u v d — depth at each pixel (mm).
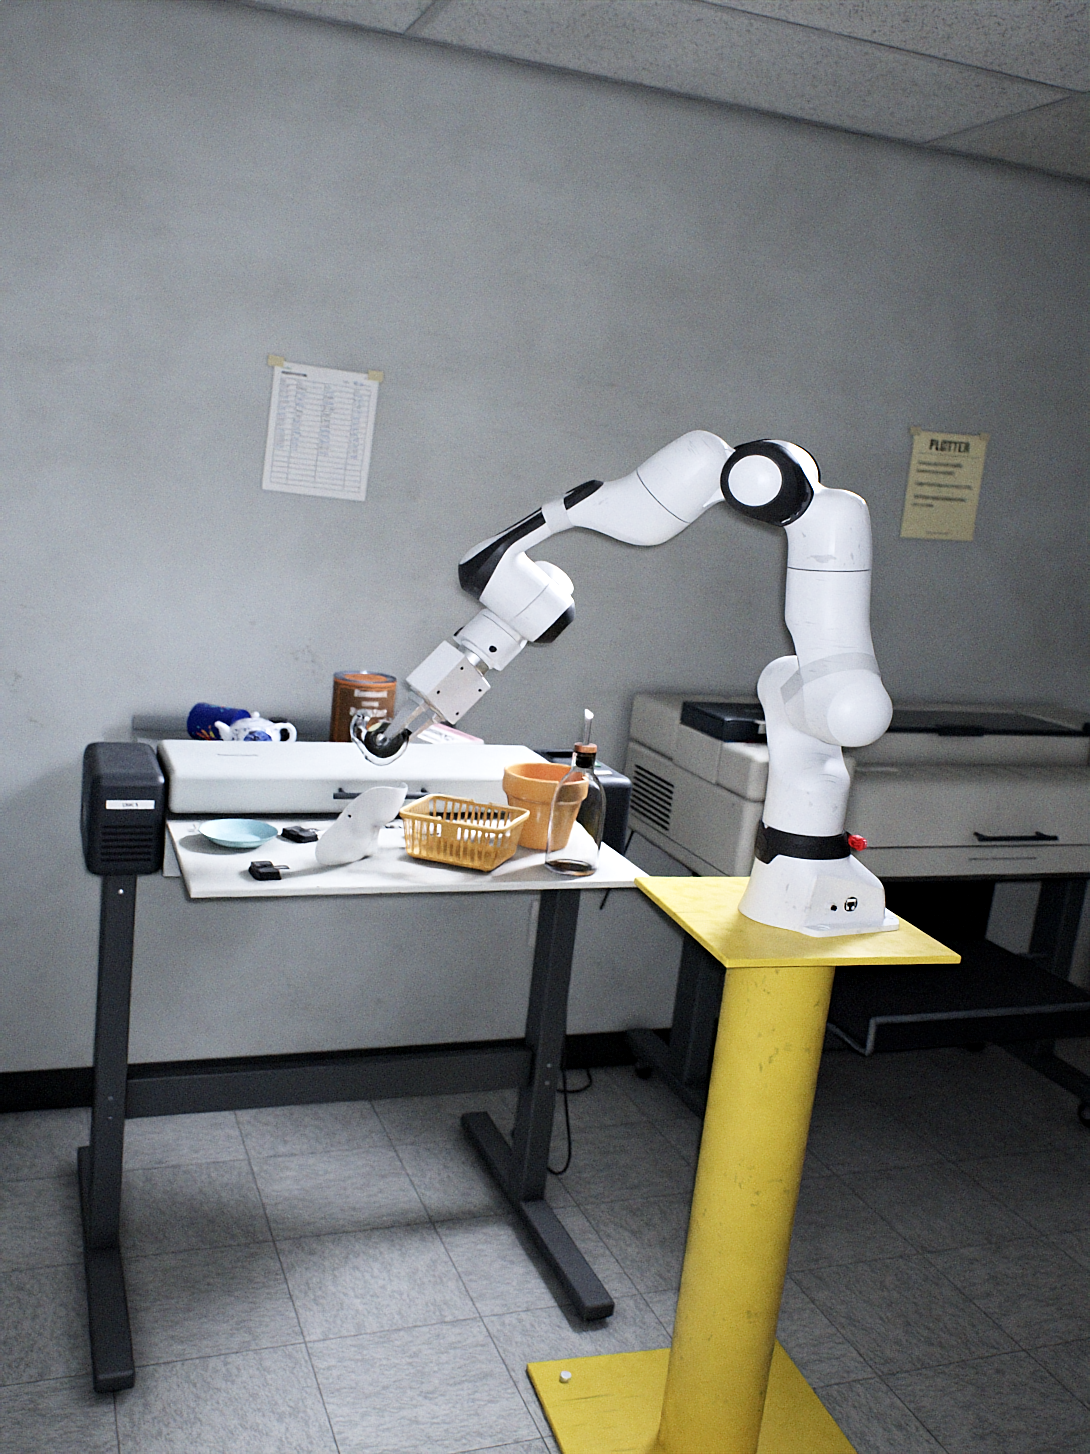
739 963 1703
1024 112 2779
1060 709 3537
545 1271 2501
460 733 2697
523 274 2868
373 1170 2797
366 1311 2334
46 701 2728
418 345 2825
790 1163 1916
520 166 2815
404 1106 3086
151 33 2522
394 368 2819
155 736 2731
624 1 2363
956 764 3072
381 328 2791
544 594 1925
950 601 3439
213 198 2624
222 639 2822
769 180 3013
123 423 2660
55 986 2866
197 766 2174
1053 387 3401
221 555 2783
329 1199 2673
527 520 1891
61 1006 2880
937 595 3421
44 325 2571
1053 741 3162
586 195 2877
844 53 2528
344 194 2706
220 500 2757
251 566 2809
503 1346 2276
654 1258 2576
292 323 2728
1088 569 3569
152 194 2585
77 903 2842
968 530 3406
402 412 2846
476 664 2013
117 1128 2322
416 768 2306
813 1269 2590
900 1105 3333
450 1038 3224
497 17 2510
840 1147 3088
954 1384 2288
